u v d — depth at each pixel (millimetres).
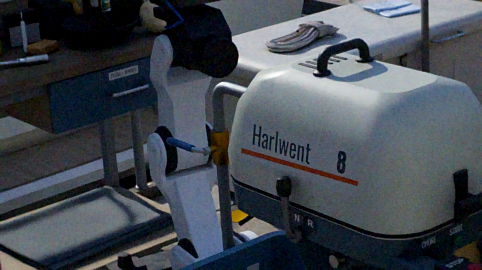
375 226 2038
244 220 2354
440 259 2037
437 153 2027
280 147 2180
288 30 4894
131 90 3830
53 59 3793
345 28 4867
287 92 2176
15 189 5422
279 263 2869
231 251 2775
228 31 3371
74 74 3721
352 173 2048
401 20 4927
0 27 4175
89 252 4060
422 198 2016
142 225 4226
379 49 4618
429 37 4773
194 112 3602
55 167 5606
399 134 2004
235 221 4655
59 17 4006
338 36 4762
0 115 4399
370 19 4973
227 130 2801
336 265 2208
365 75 2157
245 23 6557
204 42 3316
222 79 4672
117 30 3848
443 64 4894
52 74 3671
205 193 3704
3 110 3967
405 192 2007
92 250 4073
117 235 4160
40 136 5941
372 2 5237
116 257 4049
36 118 3806
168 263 3908
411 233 2032
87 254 4046
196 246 3655
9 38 3937
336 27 4765
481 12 4982
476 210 2114
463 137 2064
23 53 3882
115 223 4265
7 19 3914
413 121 2012
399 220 2020
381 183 2012
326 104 2103
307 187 2141
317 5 7688
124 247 4120
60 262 4002
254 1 6527
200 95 3589
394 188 2007
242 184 2291
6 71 3701
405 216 2016
